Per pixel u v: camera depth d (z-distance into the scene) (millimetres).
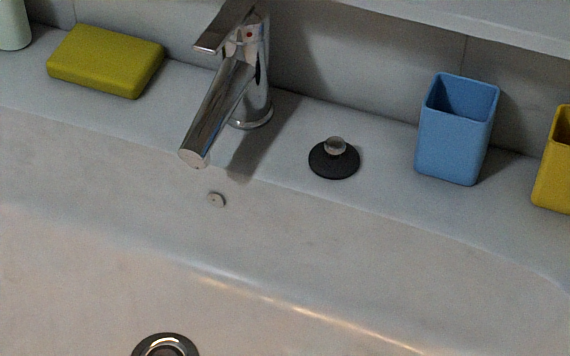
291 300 1017
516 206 930
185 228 1034
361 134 987
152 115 1001
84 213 1069
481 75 927
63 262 1053
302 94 1028
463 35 901
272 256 1014
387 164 962
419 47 929
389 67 960
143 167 1001
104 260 1053
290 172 954
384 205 929
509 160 967
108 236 1065
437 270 943
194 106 1009
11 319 1008
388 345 988
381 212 926
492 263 906
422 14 720
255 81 948
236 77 917
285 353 986
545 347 913
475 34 715
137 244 1058
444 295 958
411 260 948
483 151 916
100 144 1001
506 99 936
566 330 884
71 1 1054
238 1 890
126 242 1060
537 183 909
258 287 1026
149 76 1024
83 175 1041
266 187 957
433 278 952
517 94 927
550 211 926
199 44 841
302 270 1010
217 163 963
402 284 972
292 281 1019
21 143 1041
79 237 1069
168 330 1003
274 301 1019
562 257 892
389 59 953
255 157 966
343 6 927
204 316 1013
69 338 996
